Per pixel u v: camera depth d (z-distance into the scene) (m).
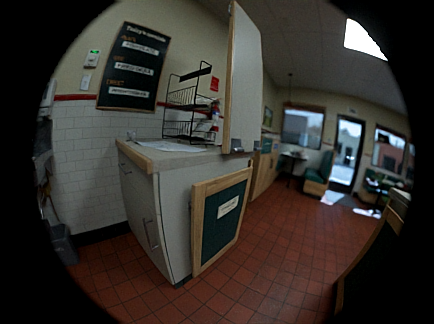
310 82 2.516
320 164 2.984
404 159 1.135
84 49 0.310
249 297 0.570
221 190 0.640
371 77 1.021
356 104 2.092
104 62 0.501
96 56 0.415
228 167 0.725
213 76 1.413
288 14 0.794
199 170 0.546
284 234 1.278
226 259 0.928
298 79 2.597
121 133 0.808
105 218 0.764
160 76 0.907
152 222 0.458
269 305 0.486
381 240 0.258
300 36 1.140
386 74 0.622
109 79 0.586
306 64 1.835
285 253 0.992
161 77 0.935
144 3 0.423
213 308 0.476
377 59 0.551
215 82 1.469
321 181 2.149
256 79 0.787
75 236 0.487
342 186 2.650
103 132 0.685
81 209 0.577
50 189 0.329
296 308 0.410
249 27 0.633
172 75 1.011
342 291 0.313
